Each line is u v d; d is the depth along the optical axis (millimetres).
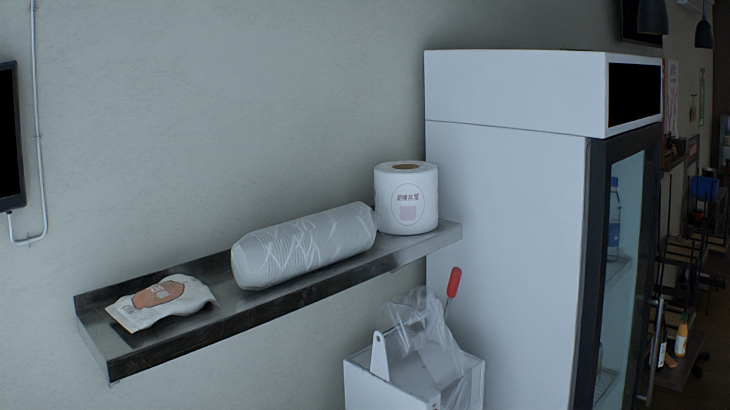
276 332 1381
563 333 1395
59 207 952
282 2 1286
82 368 1011
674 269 4624
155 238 1117
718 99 5583
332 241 1200
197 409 1228
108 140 1016
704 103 5207
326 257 1199
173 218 1145
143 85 1059
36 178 910
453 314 1679
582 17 2505
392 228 1428
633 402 1783
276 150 1325
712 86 5607
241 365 1311
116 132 1028
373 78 1531
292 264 1129
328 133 1437
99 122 998
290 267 1130
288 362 1418
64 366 980
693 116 4623
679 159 3674
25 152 888
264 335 1354
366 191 1559
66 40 923
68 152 955
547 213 1390
